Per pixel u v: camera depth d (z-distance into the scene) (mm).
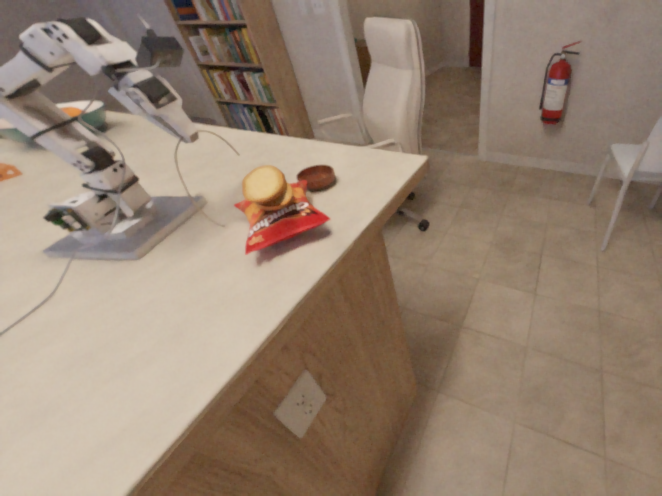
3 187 703
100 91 3681
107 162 478
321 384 527
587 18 1830
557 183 2327
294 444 488
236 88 2858
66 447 286
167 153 825
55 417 307
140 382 332
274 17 2541
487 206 2119
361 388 683
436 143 3006
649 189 2215
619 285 1531
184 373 339
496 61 2157
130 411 309
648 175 1516
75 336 381
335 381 569
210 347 363
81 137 462
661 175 1511
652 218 1947
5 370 349
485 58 2162
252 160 770
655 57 1826
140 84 391
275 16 2562
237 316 396
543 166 2506
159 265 478
